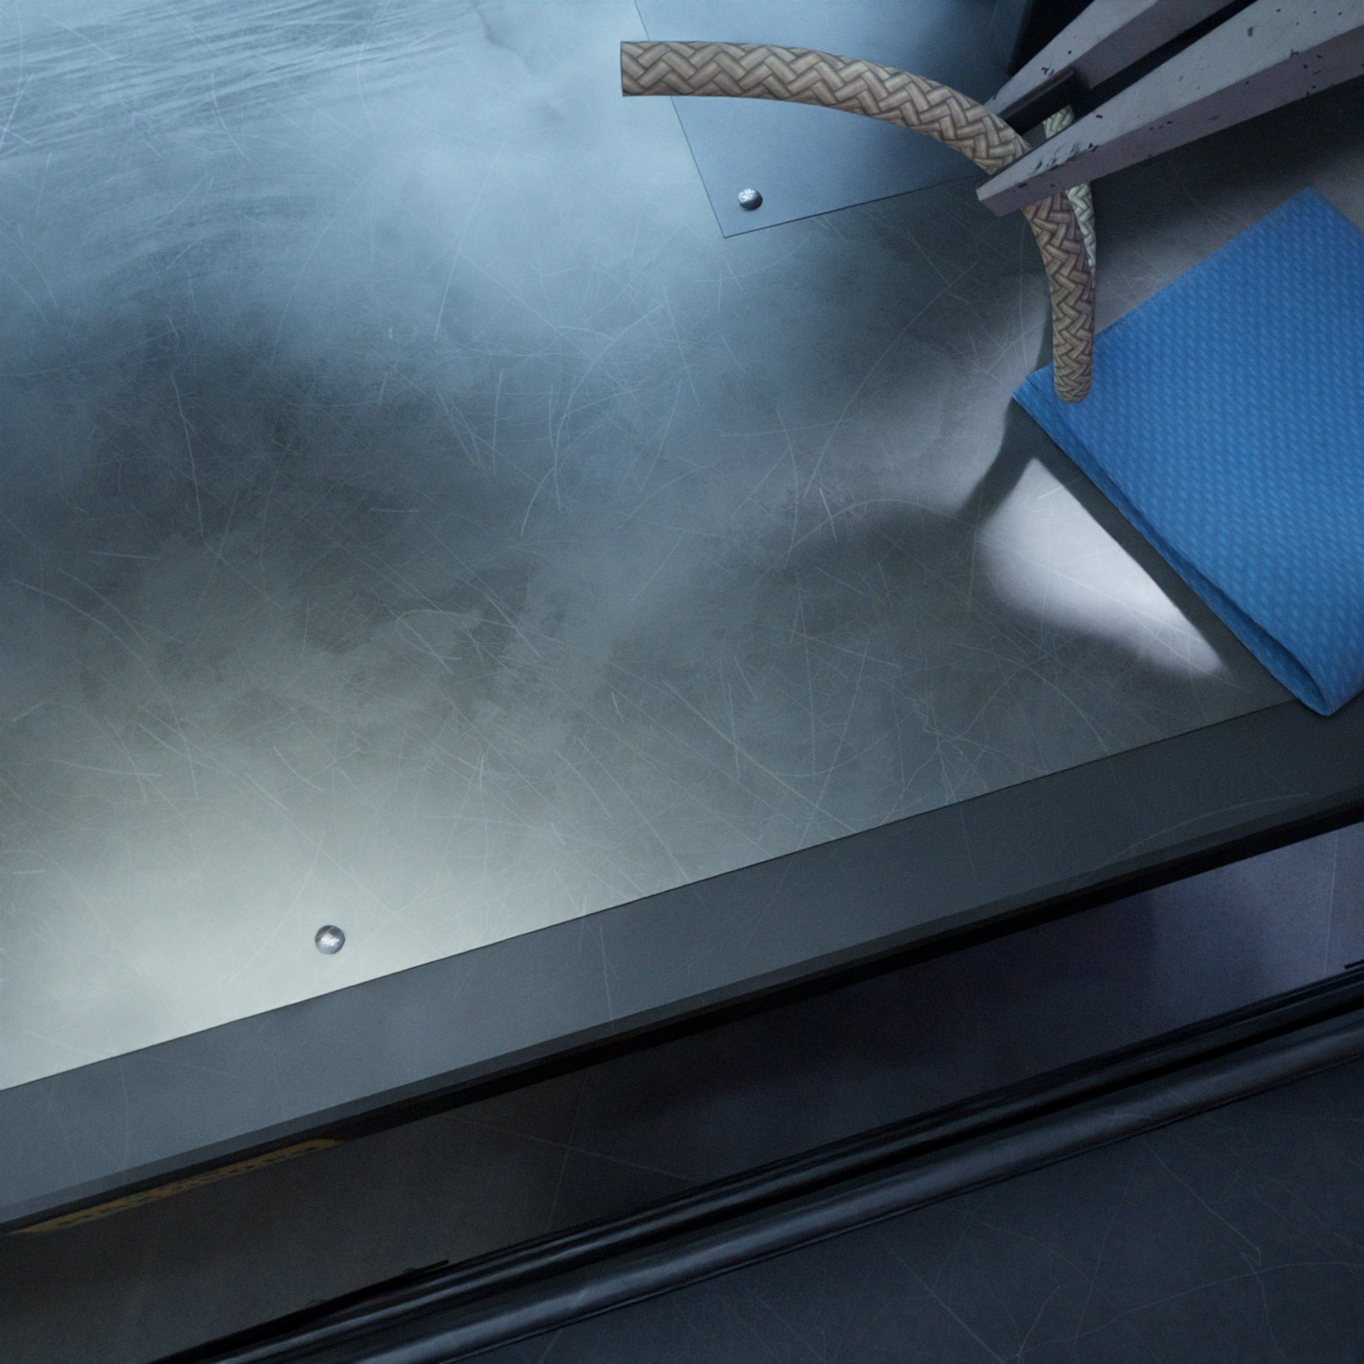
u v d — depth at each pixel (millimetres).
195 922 444
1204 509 486
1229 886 1228
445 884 449
